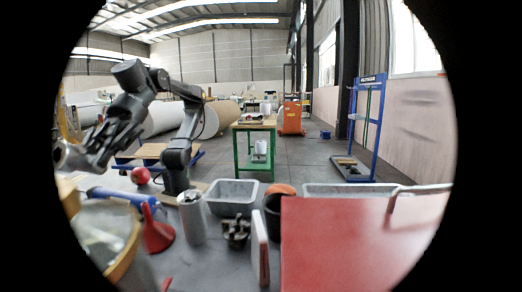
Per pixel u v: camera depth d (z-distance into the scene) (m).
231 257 0.354
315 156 3.321
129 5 15.223
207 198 0.470
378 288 0.132
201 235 0.389
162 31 23.863
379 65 3.358
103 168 0.266
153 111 5.052
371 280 0.143
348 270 0.158
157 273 0.309
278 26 24.111
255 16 19.708
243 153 3.620
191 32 26.243
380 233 0.200
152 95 0.406
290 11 19.011
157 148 2.982
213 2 17.513
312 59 9.483
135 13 17.079
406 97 2.364
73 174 0.747
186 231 0.380
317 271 0.161
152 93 0.406
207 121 4.713
